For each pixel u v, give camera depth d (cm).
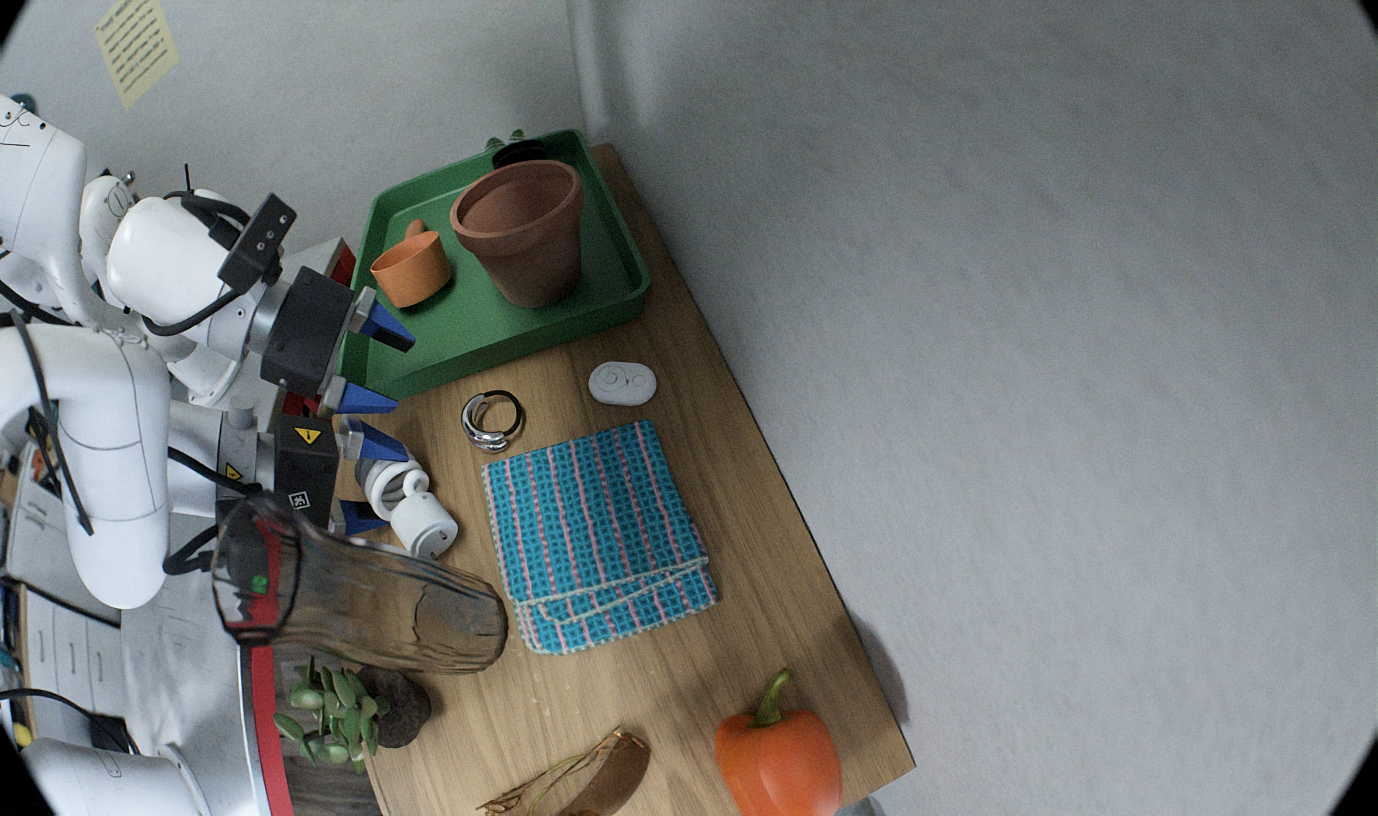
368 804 62.6
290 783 58.3
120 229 9.6
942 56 9.1
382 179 80.1
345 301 24.7
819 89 15.0
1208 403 5.1
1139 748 5.7
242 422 18.9
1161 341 6.1
